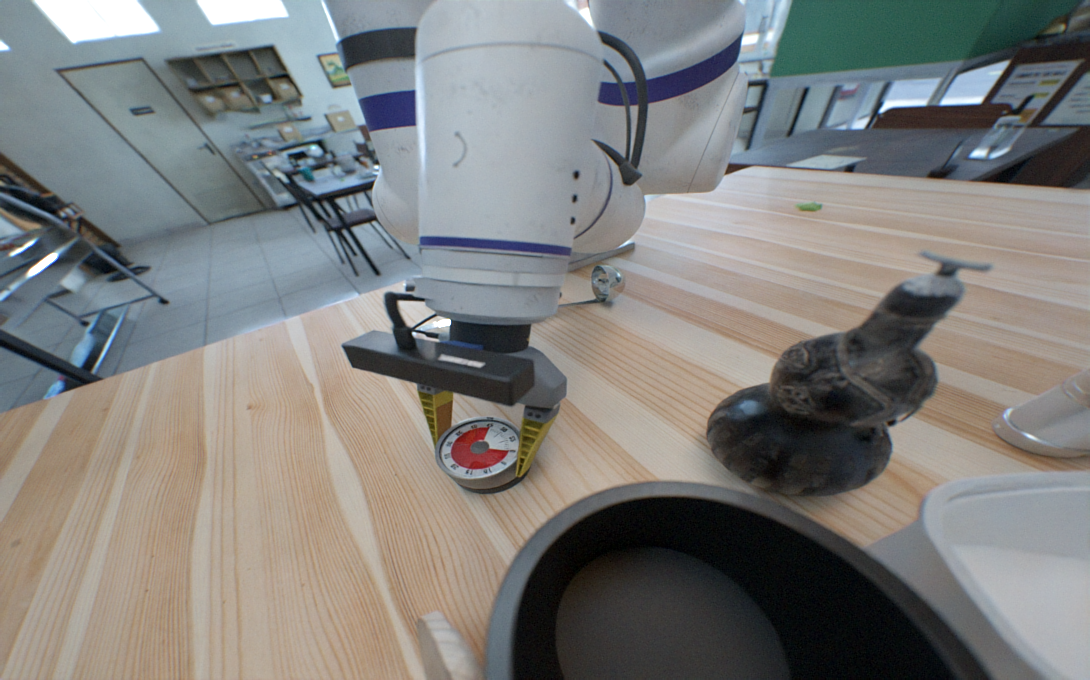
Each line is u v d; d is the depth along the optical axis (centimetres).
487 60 16.4
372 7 24.7
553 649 21.7
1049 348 36.3
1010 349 36.9
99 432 49.1
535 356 26.9
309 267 319.8
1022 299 42.4
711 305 50.7
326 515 33.8
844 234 60.9
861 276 50.8
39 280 187.5
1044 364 34.9
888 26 193.5
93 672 26.5
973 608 15.0
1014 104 189.8
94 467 43.8
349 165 273.7
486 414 40.9
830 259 55.5
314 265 321.9
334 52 472.1
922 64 192.6
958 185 69.2
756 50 400.1
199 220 524.7
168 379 57.1
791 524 14.5
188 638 27.3
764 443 24.3
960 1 172.2
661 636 22.6
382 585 28.2
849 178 80.5
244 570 30.8
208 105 437.3
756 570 20.2
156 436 46.6
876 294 47.2
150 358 230.6
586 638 23.1
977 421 31.4
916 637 11.9
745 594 23.6
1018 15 175.6
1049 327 38.4
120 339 260.3
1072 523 20.2
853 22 202.2
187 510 36.7
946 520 20.8
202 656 26.3
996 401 32.6
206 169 491.6
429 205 20.6
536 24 16.0
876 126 153.7
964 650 11.0
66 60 383.7
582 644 22.9
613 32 35.2
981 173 98.7
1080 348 35.8
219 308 277.7
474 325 24.6
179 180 486.5
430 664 18.5
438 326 52.6
